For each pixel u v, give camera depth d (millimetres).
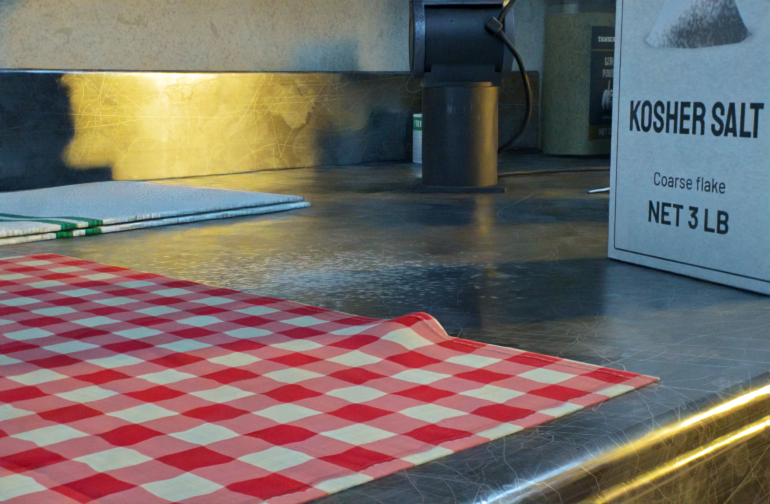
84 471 290
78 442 313
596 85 1361
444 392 359
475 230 739
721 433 355
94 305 495
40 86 1012
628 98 598
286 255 639
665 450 331
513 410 339
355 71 1294
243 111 1177
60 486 280
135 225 748
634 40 591
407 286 544
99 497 272
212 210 804
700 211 553
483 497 277
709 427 349
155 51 1145
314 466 292
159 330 445
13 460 299
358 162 1308
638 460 320
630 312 483
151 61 1143
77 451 305
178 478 284
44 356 408
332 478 283
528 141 1539
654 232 585
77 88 1037
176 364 395
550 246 669
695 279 560
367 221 787
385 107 1330
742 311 485
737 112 527
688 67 555
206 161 1149
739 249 531
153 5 1139
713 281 549
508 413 336
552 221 783
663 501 332
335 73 1269
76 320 465
